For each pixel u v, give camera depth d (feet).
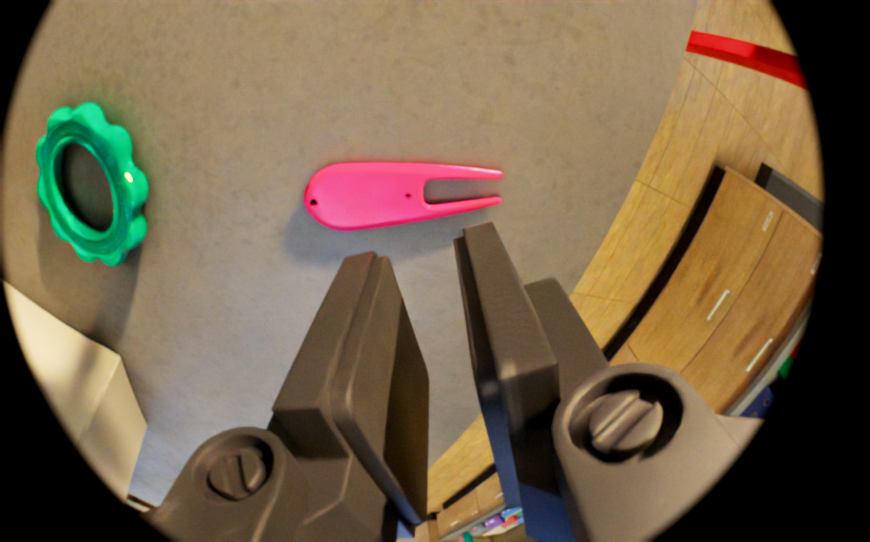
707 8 2.985
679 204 4.167
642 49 0.452
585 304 4.718
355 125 0.478
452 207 0.527
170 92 0.427
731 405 2.440
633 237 4.303
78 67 0.377
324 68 0.442
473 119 0.487
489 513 5.730
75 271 0.535
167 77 0.417
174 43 0.398
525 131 0.499
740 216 3.237
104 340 0.623
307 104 0.460
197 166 0.478
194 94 0.434
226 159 0.479
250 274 0.563
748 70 3.343
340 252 0.558
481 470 6.935
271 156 0.485
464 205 0.528
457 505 7.003
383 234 0.550
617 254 4.392
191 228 0.519
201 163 0.477
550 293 0.164
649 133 0.513
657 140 3.732
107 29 0.364
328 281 0.579
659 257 4.528
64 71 0.372
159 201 0.494
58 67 0.366
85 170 0.453
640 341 4.413
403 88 0.462
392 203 0.517
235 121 0.458
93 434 0.441
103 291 0.561
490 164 0.517
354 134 0.483
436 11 0.422
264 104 0.453
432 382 0.711
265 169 0.492
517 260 0.592
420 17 0.424
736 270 3.127
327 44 0.429
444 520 7.158
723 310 3.160
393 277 0.215
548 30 0.439
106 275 0.545
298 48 0.427
